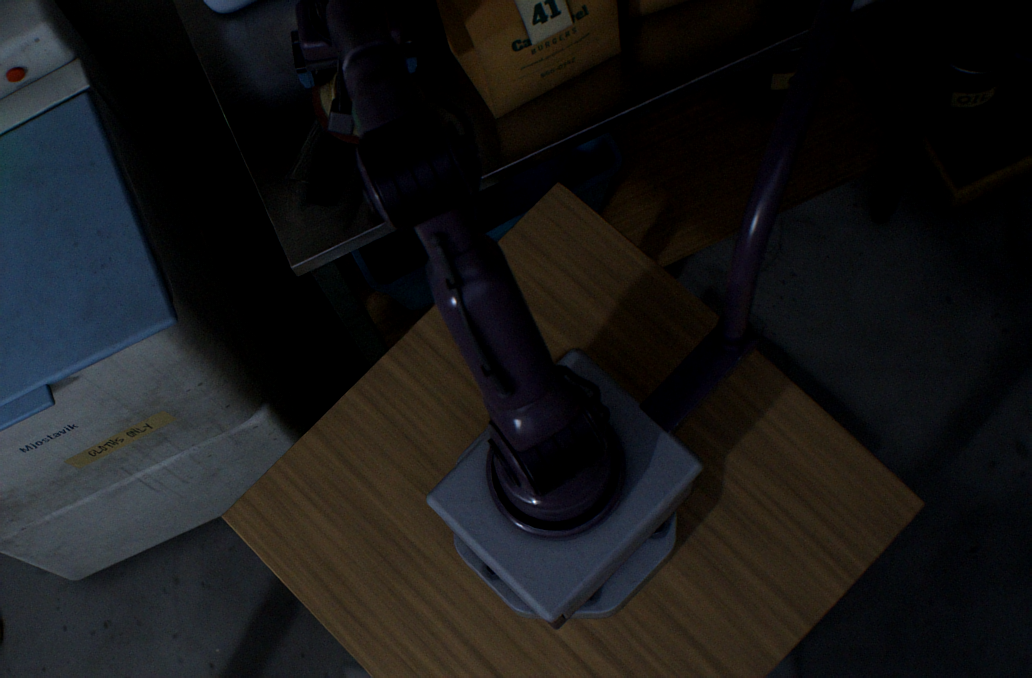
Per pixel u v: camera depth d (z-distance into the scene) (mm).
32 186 1656
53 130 1667
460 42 1453
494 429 1095
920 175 2115
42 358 1592
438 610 1416
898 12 2115
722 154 2008
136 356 1616
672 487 1202
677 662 1328
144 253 1584
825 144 1960
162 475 2021
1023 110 2010
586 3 1334
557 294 1459
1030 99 2010
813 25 994
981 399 2003
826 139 1961
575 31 1361
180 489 2106
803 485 1330
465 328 959
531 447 1058
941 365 2036
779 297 2146
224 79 1587
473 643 1397
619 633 1353
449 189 883
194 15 1623
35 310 1611
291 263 1502
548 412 1034
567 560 1216
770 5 1403
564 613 1237
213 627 2309
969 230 2068
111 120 1703
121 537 2220
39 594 2421
